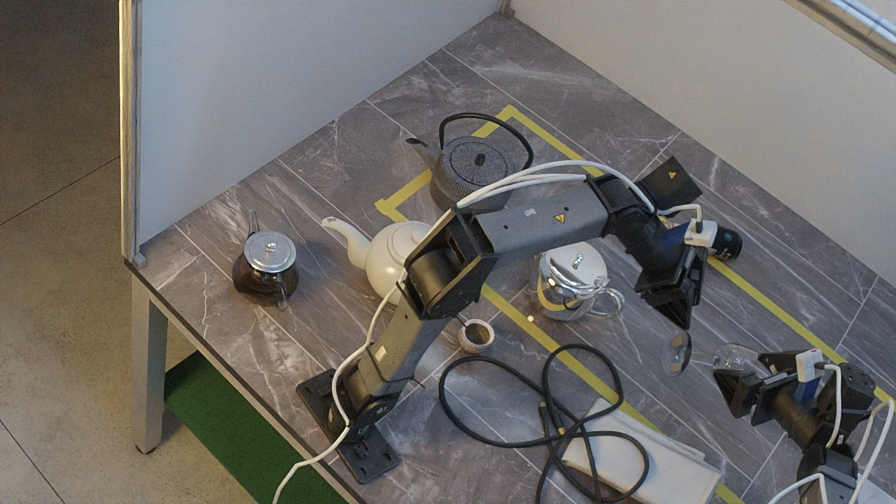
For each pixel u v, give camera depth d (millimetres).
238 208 1739
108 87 3037
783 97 1645
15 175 2776
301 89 1736
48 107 2973
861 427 1372
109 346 2377
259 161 1791
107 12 3298
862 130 1526
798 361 1088
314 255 1664
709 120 1810
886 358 1464
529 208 1152
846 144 1565
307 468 1902
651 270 1210
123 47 1320
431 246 1175
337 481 1387
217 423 1977
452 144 1736
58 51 3155
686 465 1287
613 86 1973
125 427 2219
